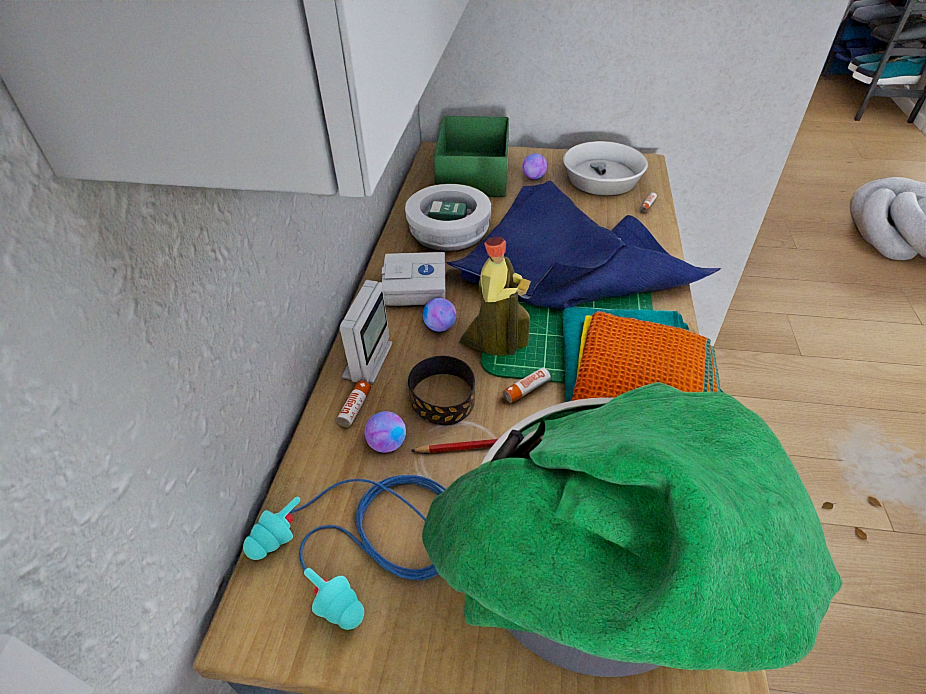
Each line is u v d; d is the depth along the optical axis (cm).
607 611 30.3
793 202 241.3
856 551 134.7
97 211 29.8
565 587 31.7
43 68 23.2
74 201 28.3
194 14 21.0
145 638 36.9
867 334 185.5
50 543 28.7
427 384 58.2
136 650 36.1
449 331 63.6
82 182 28.7
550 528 34.1
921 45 293.1
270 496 49.4
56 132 25.2
